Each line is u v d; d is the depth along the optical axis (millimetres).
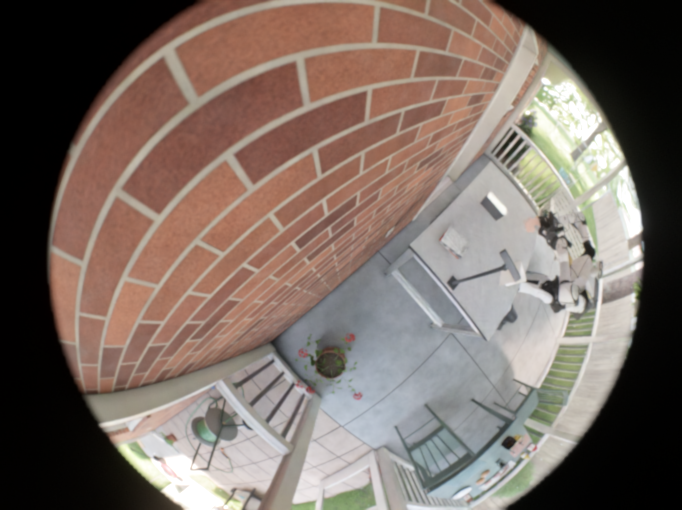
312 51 92
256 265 359
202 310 308
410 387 1391
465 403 1291
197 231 179
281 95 124
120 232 81
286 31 59
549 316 1485
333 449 1184
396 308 1599
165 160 89
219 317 395
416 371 1435
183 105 65
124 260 98
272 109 132
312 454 1153
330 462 1118
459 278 877
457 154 882
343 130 226
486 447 588
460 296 851
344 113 197
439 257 907
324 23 63
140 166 69
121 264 95
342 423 1291
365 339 1528
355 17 62
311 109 162
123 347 128
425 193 1141
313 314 1585
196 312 294
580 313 345
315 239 482
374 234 994
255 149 160
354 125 229
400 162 454
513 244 934
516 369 1338
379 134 287
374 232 952
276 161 197
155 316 189
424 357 1470
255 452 1102
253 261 338
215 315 370
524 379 1273
